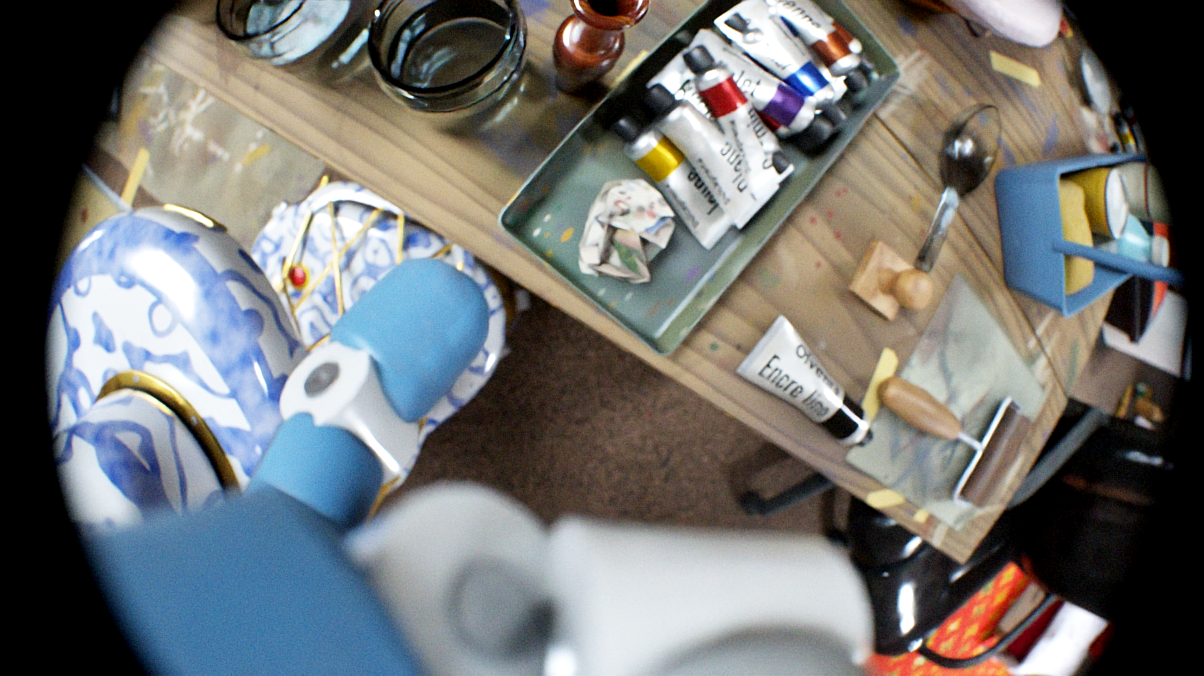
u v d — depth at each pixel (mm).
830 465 400
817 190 331
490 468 1164
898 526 735
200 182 837
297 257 717
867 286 345
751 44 271
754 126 281
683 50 284
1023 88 332
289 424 59
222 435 239
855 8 292
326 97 257
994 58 319
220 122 808
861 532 781
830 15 286
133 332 209
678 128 266
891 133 329
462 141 285
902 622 816
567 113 290
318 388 63
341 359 67
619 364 1144
